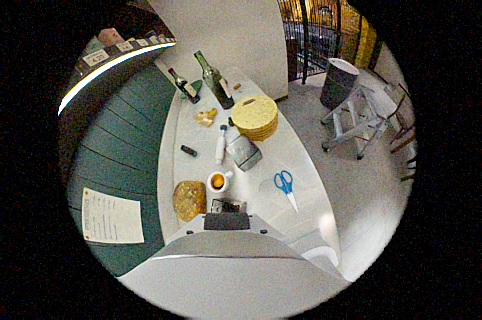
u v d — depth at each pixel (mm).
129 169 226
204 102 595
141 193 237
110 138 173
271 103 282
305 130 1176
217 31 534
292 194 240
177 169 436
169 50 541
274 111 266
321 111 1179
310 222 184
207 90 663
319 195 208
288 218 215
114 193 136
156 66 499
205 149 422
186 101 719
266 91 1311
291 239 181
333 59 656
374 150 575
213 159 386
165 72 638
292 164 279
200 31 492
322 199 199
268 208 249
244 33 594
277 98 1470
